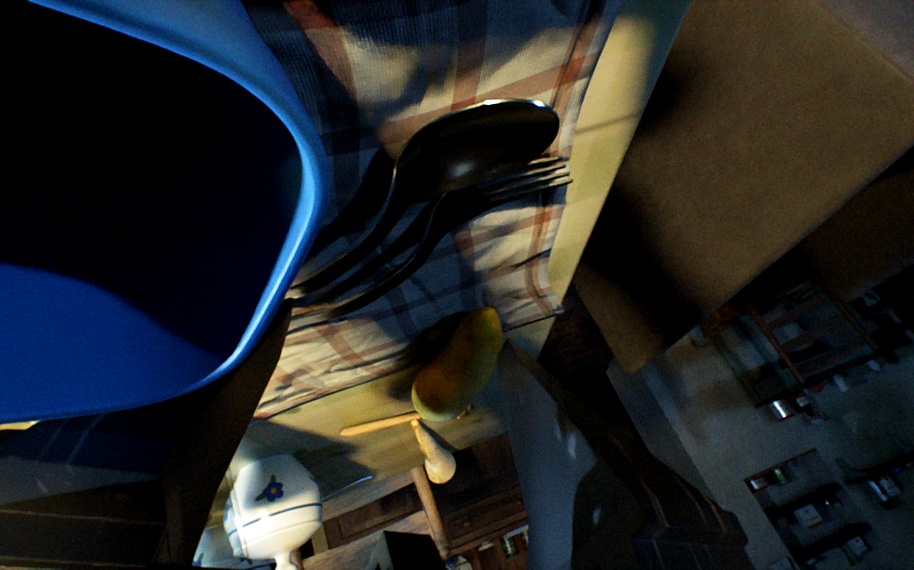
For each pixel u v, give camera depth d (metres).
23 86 0.089
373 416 0.456
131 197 0.087
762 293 2.503
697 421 3.446
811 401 3.514
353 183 0.190
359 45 0.143
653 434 3.729
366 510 2.734
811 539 3.260
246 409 0.125
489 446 2.909
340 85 0.152
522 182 0.213
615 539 0.105
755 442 3.369
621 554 0.102
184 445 0.087
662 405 3.505
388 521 2.705
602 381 4.675
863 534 3.181
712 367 3.650
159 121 0.092
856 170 0.523
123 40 0.102
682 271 0.781
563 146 0.217
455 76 0.164
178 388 0.074
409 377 0.401
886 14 0.506
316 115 0.158
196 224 0.082
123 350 0.075
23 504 0.080
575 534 0.119
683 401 3.520
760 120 0.600
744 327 3.370
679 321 0.824
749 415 3.464
